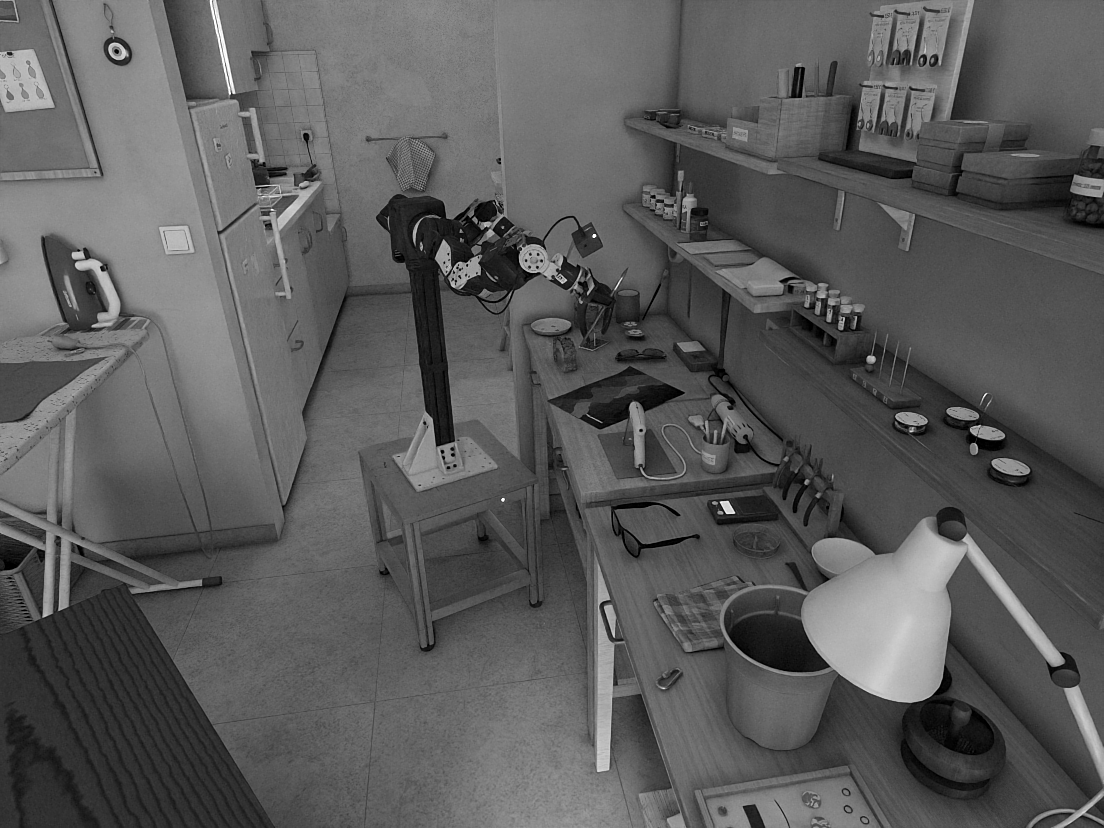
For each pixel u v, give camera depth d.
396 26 4.595
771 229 1.613
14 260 2.080
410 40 4.641
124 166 2.018
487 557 2.500
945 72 0.944
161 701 0.963
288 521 2.727
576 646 2.115
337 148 4.854
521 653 2.095
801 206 1.468
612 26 2.053
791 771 0.912
